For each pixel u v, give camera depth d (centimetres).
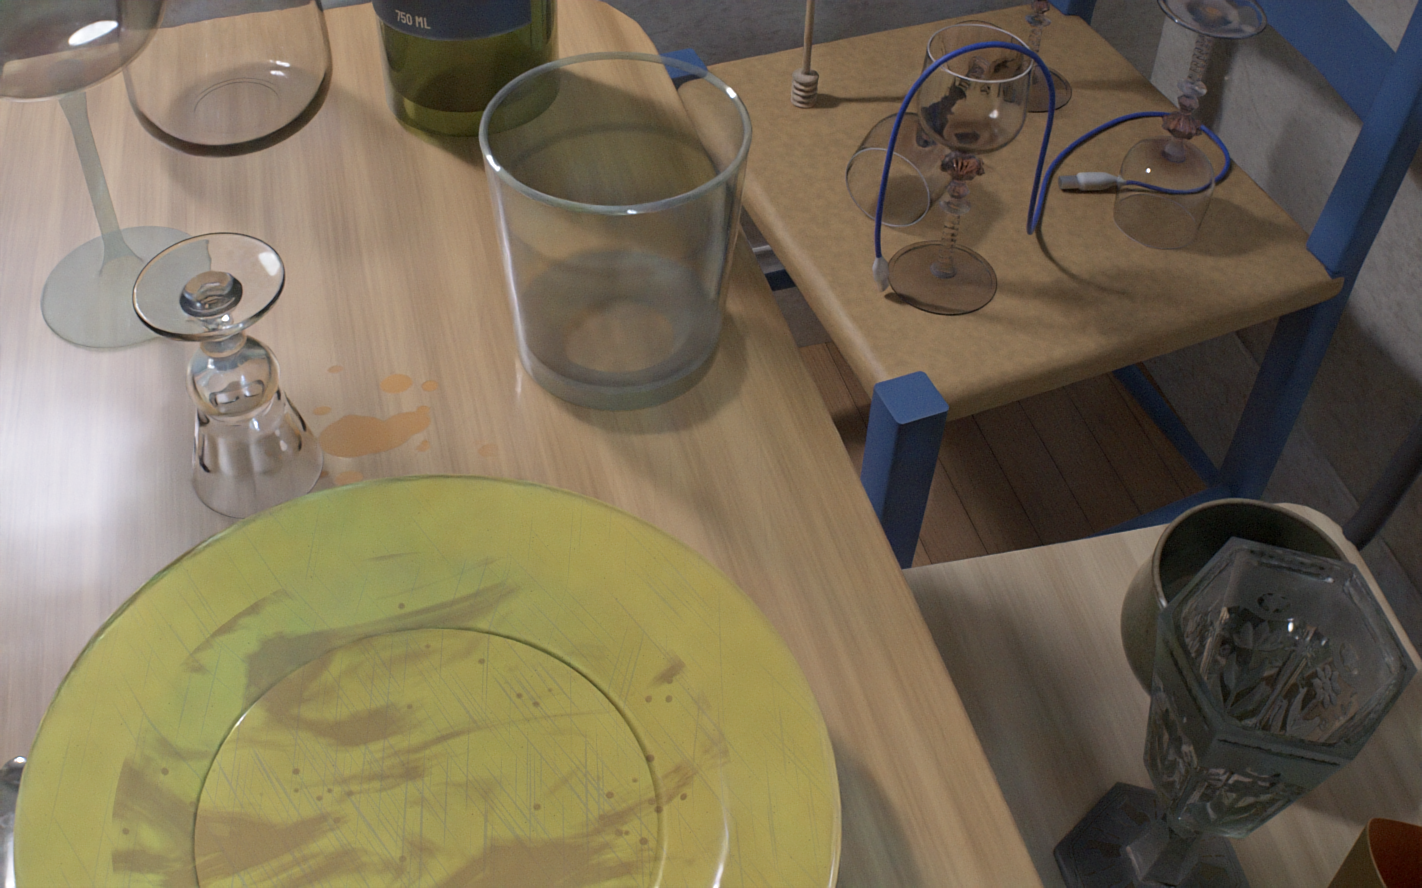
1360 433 116.2
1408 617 110.7
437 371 47.8
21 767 35.8
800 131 107.6
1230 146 130.2
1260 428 106.4
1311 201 118.8
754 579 41.3
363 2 116.4
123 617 36.8
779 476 44.2
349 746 35.5
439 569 38.8
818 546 42.1
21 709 37.6
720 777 33.8
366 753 35.3
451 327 49.4
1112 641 72.9
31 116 59.6
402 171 56.1
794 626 40.0
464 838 33.5
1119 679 71.1
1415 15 84.3
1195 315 92.0
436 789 34.6
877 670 38.8
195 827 33.6
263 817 33.9
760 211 101.5
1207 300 92.9
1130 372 126.1
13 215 54.4
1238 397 133.9
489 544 39.1
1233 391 134.7
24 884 30.8
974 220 99.5
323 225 53.6
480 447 45.2
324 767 35.0
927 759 36.6
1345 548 76.7
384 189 55.2
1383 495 74.8
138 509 43.3
